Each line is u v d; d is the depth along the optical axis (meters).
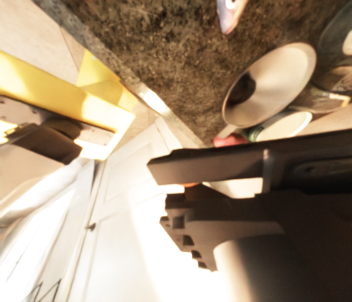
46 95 0.204
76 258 0.640
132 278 0.409
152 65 0.159
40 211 1.983
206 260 0.057
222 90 0.210
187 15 0.129
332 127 0.320
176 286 0.324
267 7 0.137
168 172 0.056
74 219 0.975
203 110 0.237
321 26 0.163
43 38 0.596
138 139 1.148
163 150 0.761
